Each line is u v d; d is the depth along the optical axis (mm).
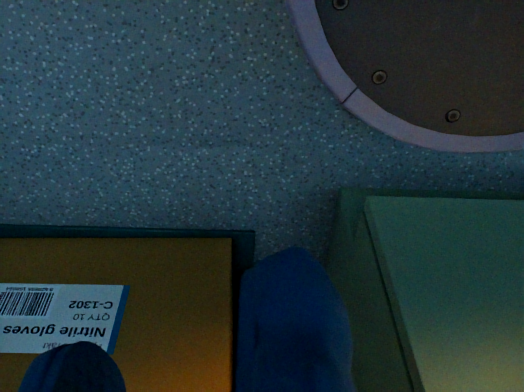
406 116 308
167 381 530
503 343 405
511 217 523
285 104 593
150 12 530
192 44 550
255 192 664
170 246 682
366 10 272
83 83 575
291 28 542
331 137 618
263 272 100
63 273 643
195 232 694
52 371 113
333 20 275
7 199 666
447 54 286
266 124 607
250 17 535
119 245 683
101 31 541
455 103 304
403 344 416
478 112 307
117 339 569
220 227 697
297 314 91
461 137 318
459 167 646
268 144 623
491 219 519
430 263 468
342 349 95
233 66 565
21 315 592
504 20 276
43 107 591
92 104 590
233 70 568
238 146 624
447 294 441
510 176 655
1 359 548
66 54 555
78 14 531
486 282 453
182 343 566
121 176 647
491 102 304
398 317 430
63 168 639
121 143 620
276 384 78
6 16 531
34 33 542
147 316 594
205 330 580
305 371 78
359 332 546
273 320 91
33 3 524
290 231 703
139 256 668
